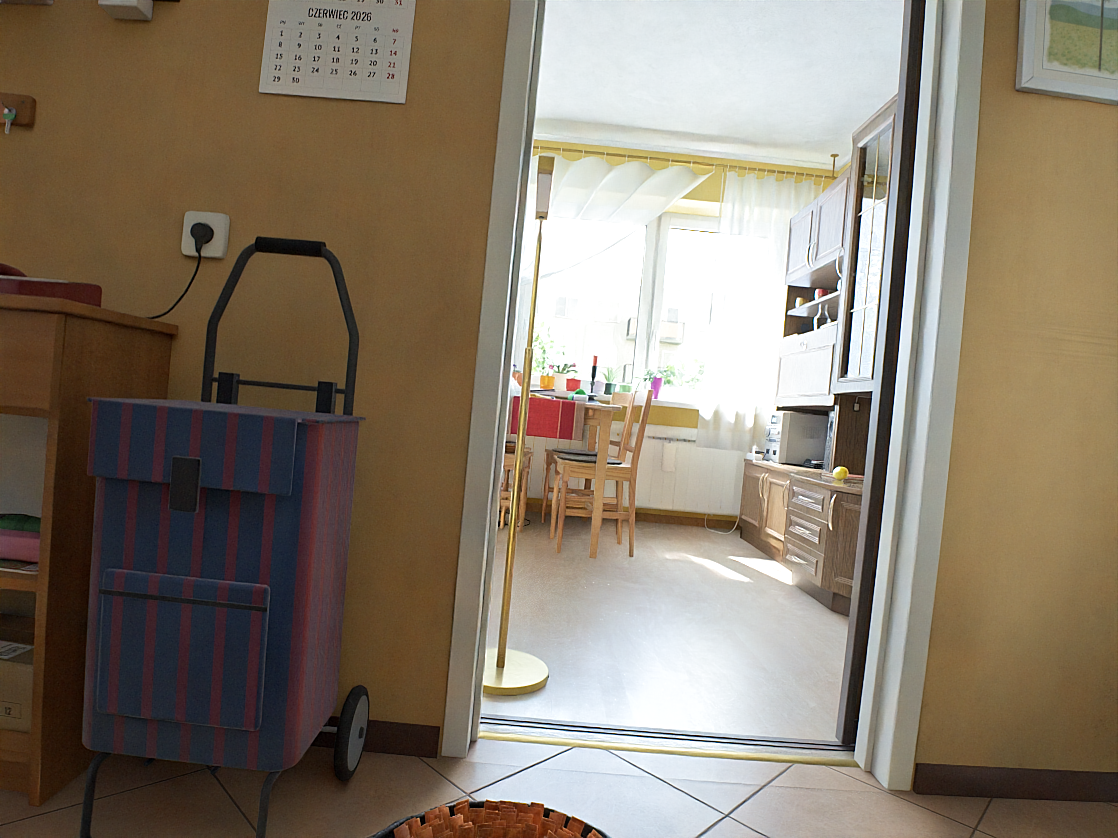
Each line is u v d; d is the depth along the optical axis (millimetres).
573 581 2701
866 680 1376
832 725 1554
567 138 4251
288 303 1258
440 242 1258
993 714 1281
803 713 1610
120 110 1249
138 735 915
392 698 1272
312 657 975
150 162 1252
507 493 3654
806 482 2812
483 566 1271
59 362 963
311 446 920
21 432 1254
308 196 1255
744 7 2728
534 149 4266
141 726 914
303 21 1245
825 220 3531
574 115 3926
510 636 1983
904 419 1333
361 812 1069
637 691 1663
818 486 2686
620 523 3556
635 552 3397
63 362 969
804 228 3832
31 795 979
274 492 883
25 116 1234
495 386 1258
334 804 1082
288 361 1260
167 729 915
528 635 2007
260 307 1258
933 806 1226
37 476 1256
